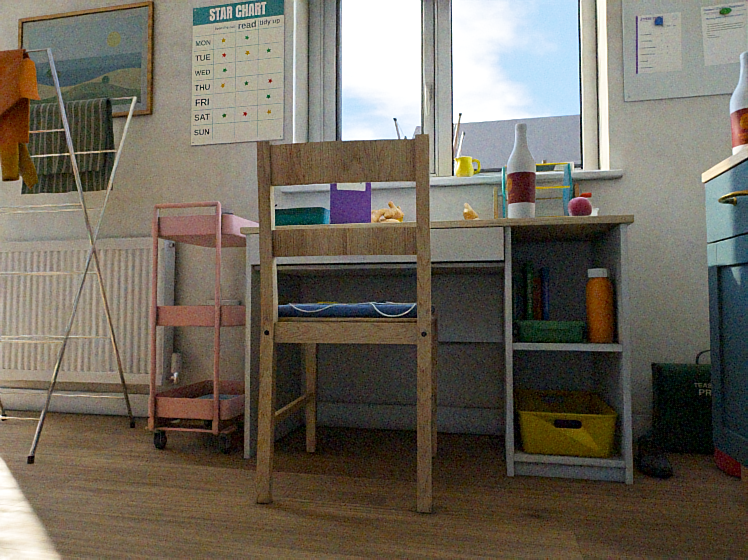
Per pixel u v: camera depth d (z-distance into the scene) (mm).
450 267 1627
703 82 1905
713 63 1900
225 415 1737
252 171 2275
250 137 2278
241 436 1985
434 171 2301
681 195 1911
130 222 2392
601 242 1763
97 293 2294
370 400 2121
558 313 1953
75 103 2200
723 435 1325
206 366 2281
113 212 2413
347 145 1312
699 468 1605
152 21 2401
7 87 1731
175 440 1929
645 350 1914
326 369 2166
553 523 1208
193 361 2295
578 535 1146
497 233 1552
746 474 1323
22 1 2575
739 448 1239
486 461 1675
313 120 2418
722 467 1566
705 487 1441
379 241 1318
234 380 2250
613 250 1587
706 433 1750
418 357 1305
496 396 2018
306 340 1360
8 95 1722
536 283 1837
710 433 1747
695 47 1916
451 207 2086
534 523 1208
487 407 2023
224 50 2323
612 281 1605
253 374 1740
